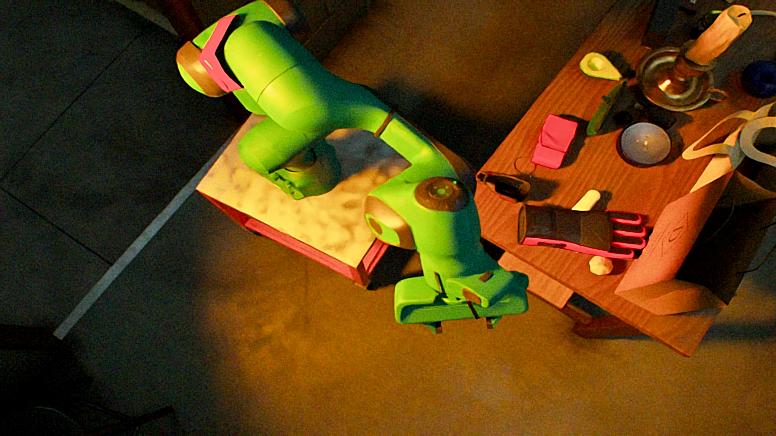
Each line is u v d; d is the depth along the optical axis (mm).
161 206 2260
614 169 1499
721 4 1608
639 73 1521
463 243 816
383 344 2146
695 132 1522
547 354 2139
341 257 1583
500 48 2408
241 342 2147
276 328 2158
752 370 2124
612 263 1446
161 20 2303
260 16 952
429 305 948
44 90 2368
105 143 2317
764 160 1274
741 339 2149
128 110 2347
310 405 2099
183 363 2131
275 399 2103
